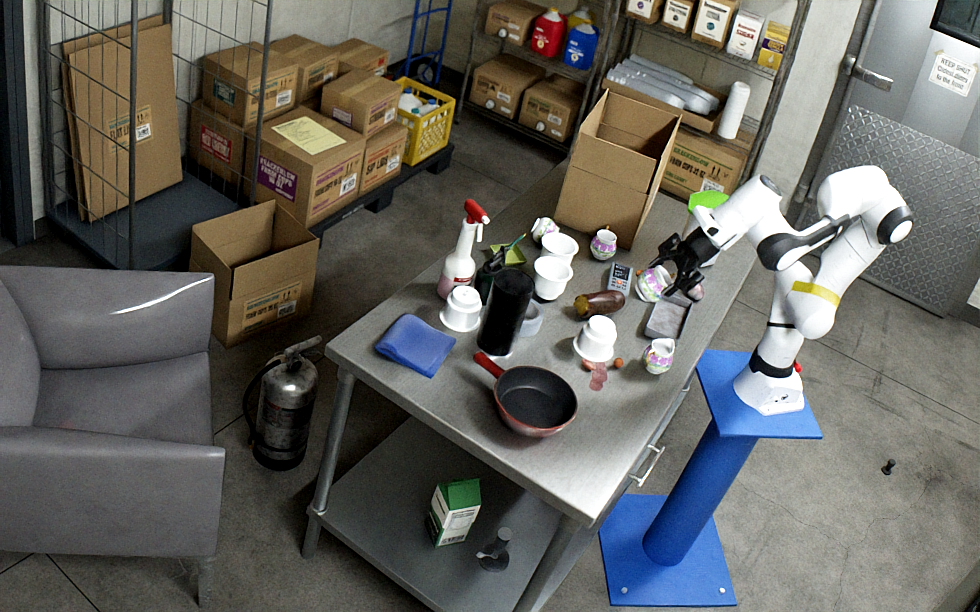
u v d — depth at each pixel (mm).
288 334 3311
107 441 1910
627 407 1820
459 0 5256
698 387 3050
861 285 3624
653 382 1892
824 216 1637
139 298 2430
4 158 3532
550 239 2309
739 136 3970
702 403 2969
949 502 2371
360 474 2400
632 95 4097
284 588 2291
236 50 4041
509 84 4665
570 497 1591
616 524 2466
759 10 3892
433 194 4278
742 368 2133
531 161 4623
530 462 1680
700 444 2173
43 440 1892
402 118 4185
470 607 1984
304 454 2726
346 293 3555
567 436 1745
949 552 2171
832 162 3676
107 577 2290
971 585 1770
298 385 2542
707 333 2050
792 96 3860
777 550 2315
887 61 3365
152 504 1952
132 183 3129
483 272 2143
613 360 1965
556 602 2227
